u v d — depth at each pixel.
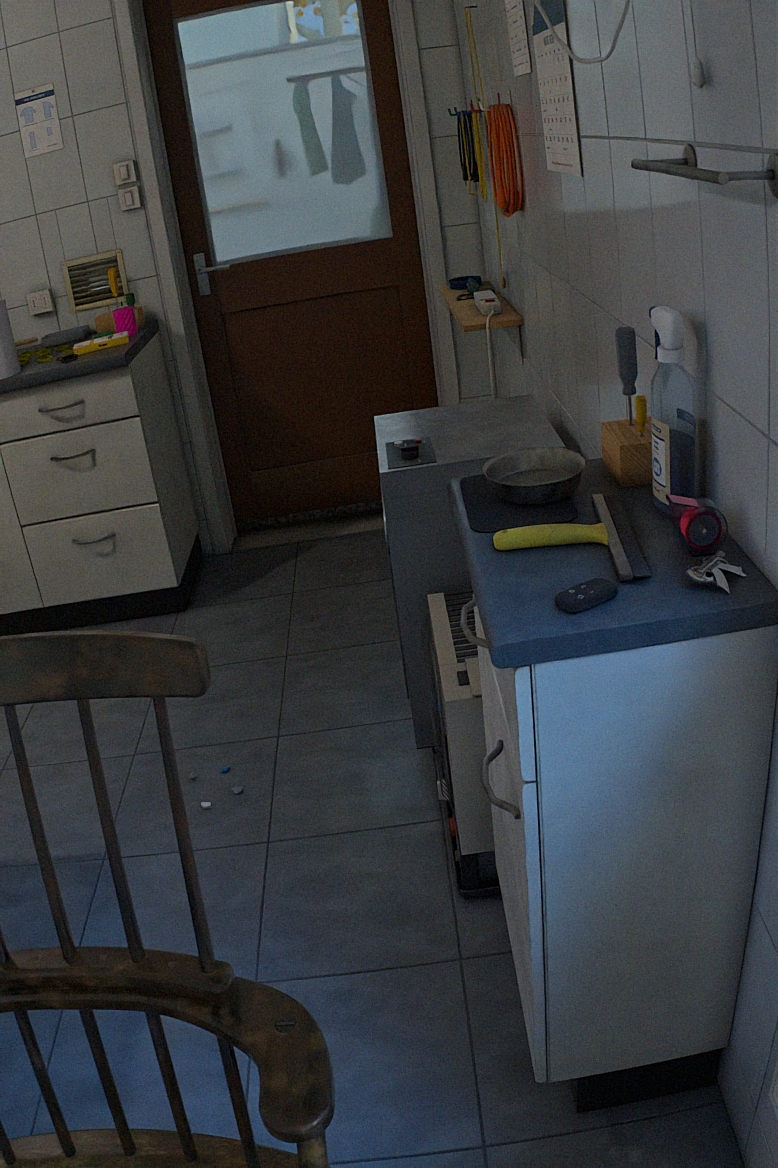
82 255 3.145
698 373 1.187
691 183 1.074
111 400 2.856
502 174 2.286
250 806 2.270
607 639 1.009
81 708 0.873
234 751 2.482
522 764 1.081
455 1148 1.394
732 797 1.114
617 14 1.201
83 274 3.350
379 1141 1.427
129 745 2.575
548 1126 1.402
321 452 3.671
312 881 2.011
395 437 2.167
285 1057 0.830
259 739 2.518
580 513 1.272
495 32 2.178
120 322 3.023
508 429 2.105
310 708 2.612
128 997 0.917
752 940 1.207
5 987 0.930
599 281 1.635
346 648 2.871
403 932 1.843
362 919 1.891
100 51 2.835
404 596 2.100
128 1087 1.575
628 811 1.116
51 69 2.850
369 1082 1.536
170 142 3.130
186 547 3.330
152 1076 1.595
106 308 3.233
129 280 3.193
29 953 0.948
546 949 1.215
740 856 1.158
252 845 2.142
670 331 1.118
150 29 2.945
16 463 2.932
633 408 1.547
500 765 1.387
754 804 1.121
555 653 1.015
